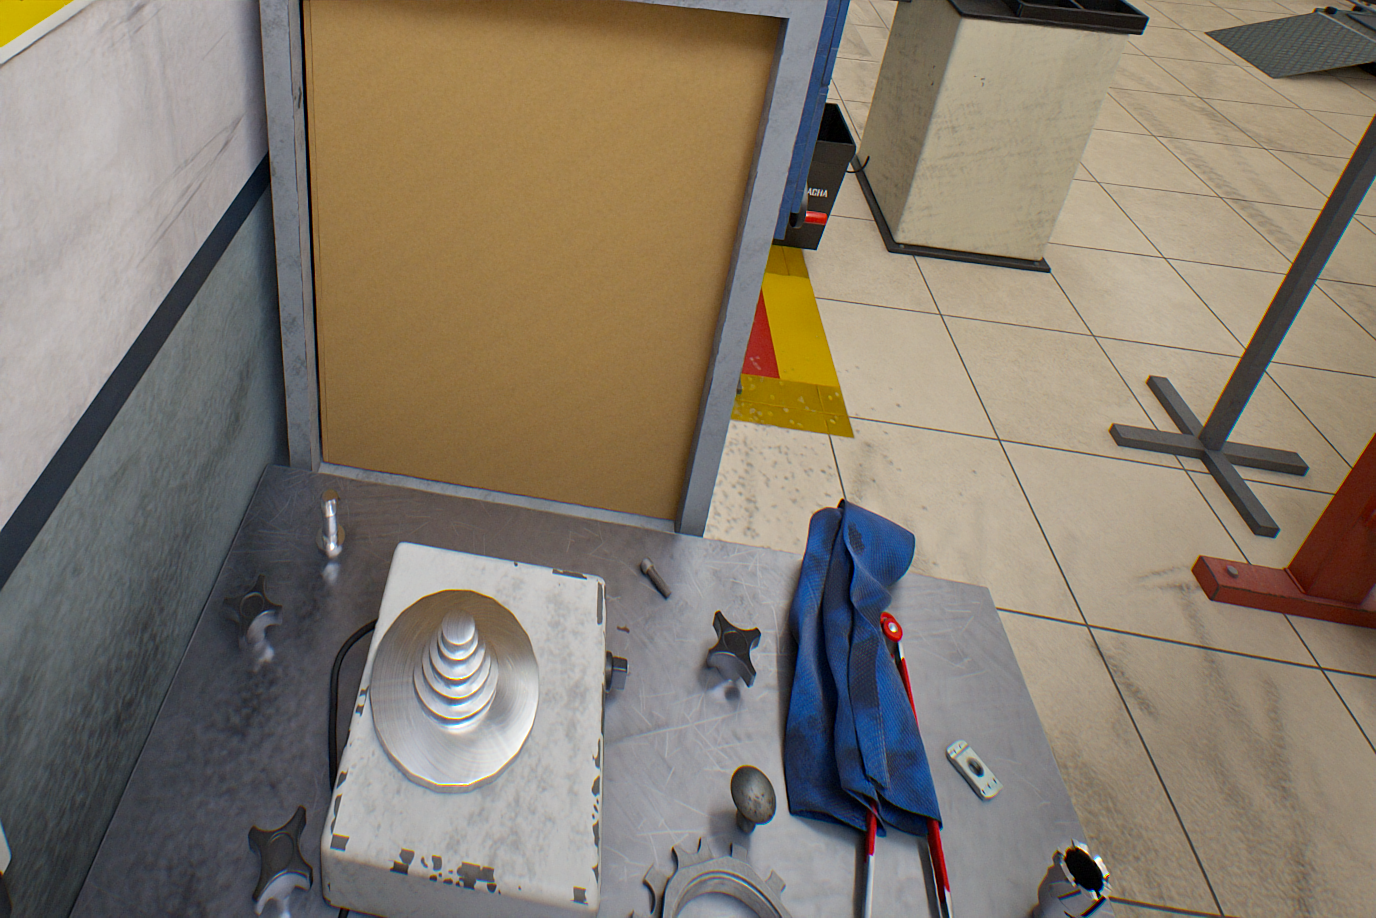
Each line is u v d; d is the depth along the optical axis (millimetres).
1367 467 1559
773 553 796
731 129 676
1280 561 1771
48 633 497
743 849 595
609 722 664
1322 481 1954
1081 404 2109
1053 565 1728
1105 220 2823
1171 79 3845
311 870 552
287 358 807
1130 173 3099
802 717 657
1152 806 1376
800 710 660
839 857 600
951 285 2483
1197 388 2181
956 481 1889
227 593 734
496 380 816
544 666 630
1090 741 1453
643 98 676
